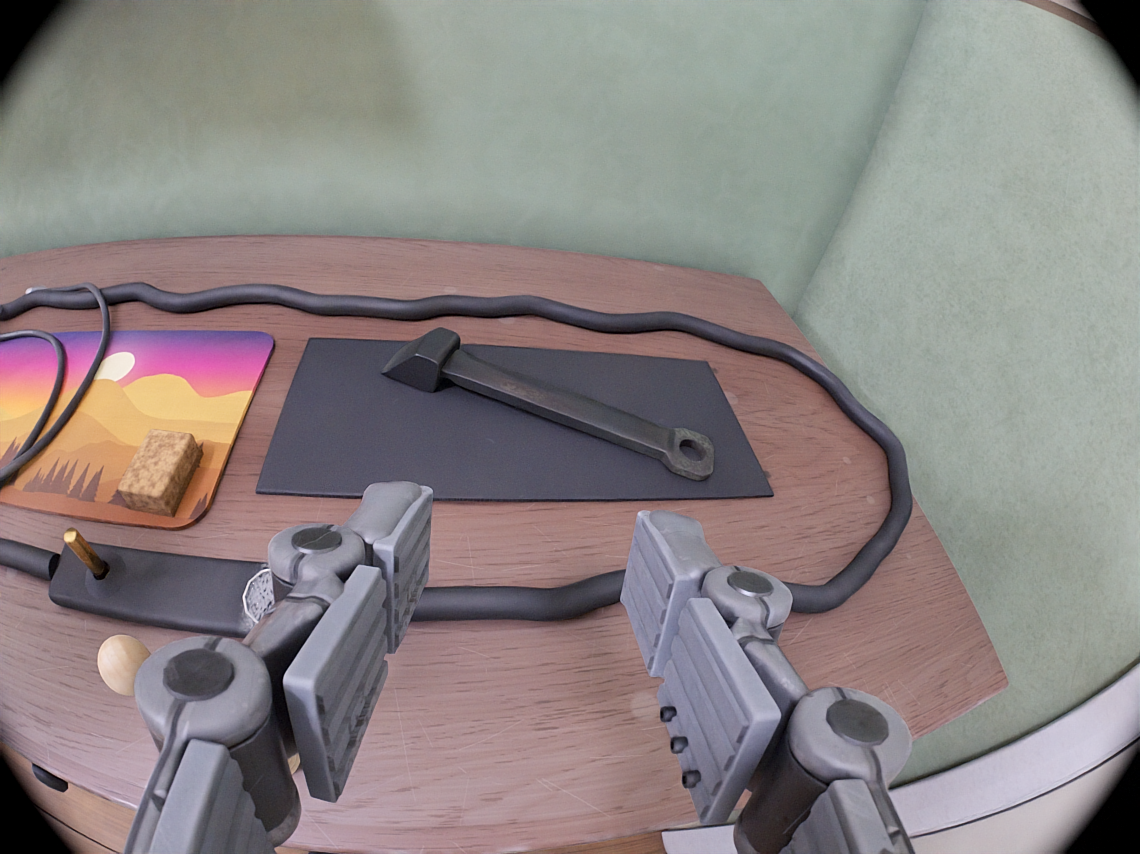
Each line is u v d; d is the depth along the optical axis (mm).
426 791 144
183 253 350
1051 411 256
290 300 312
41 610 136
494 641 192
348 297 318
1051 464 254
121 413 221
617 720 177
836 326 495
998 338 302
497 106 368
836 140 414
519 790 151
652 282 443
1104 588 195
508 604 192
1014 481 285
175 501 191
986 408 315
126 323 276
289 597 58
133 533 180
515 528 233
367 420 259
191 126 318
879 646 216
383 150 378
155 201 353
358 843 124
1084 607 208
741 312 439
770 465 299
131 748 118
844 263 478
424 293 361
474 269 400
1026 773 201
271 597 172
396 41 315
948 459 351
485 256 420
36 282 287
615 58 350
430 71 338
